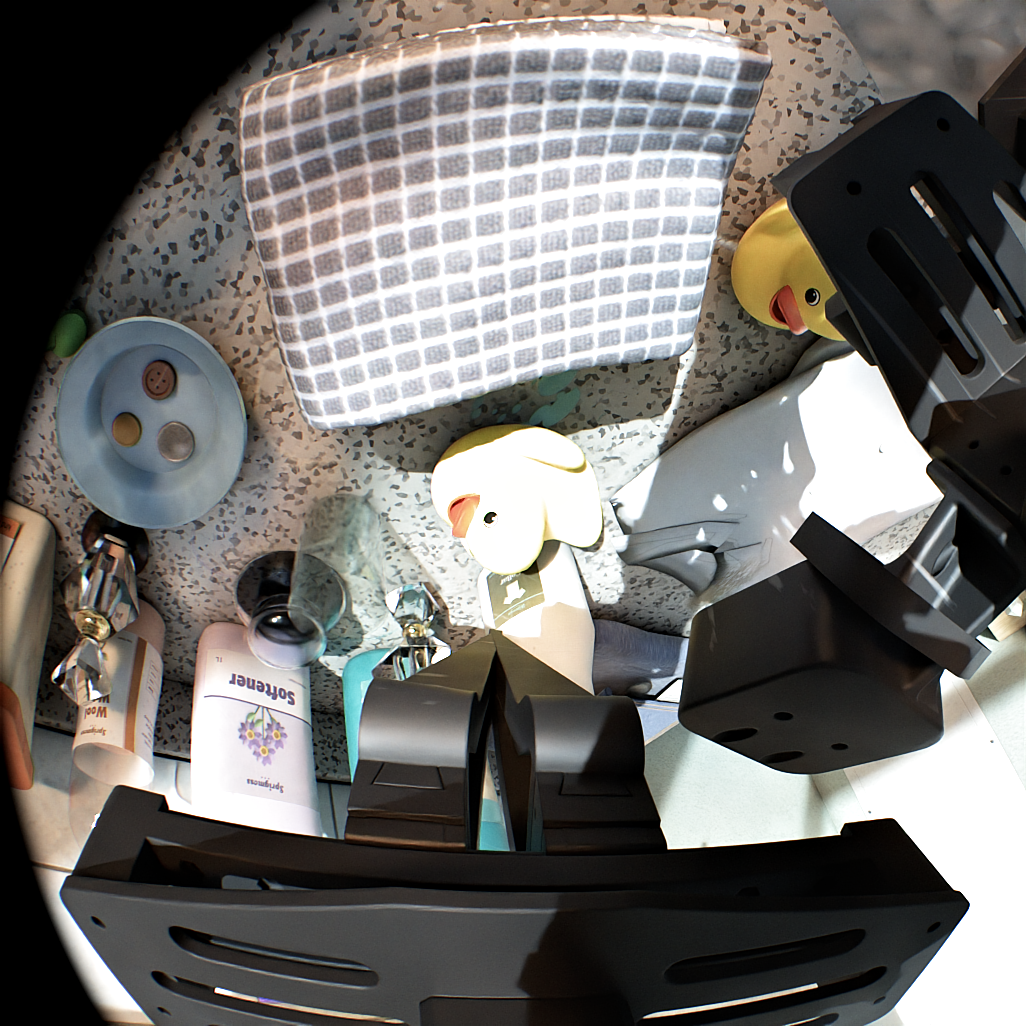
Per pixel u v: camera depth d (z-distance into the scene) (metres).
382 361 0.158
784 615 0.112
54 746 0.152
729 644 0.120
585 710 0.098
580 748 0.095
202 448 0.178
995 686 1.052
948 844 1.025
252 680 0.272
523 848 0.114
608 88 0.111
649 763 0.796
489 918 0.052
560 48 0.091
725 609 0.126
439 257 0.138
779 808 1.014
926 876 0.095
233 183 0.099
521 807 0.121
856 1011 0.097
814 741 0.130
